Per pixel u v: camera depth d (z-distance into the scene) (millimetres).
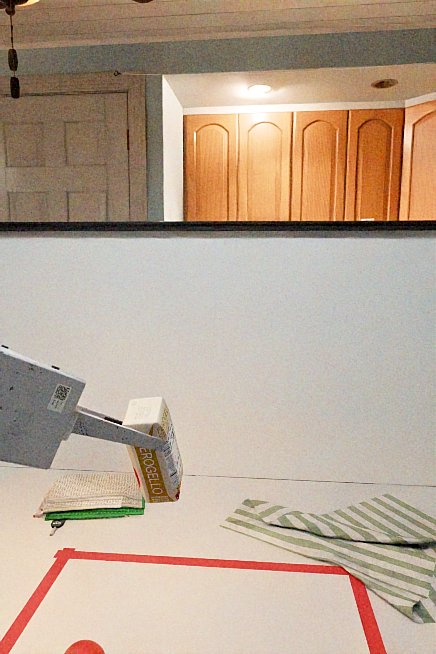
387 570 778
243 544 853
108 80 2236
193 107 2692
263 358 1071
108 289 1082
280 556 819
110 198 2327
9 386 287
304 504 994
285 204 2688
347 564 786
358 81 2290
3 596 720
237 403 1091
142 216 2305
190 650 622
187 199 2750
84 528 902
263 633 651
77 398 321
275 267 1040
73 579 759
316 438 1085
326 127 2607
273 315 1055
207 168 2713
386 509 973
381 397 1058
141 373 1103
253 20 2035
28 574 770
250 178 2698
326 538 867
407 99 2544
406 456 1071
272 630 656
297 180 2662
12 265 1096
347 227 995
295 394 1075
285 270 1039
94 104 2273
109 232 1064
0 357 281
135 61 2223
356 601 712
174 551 832
